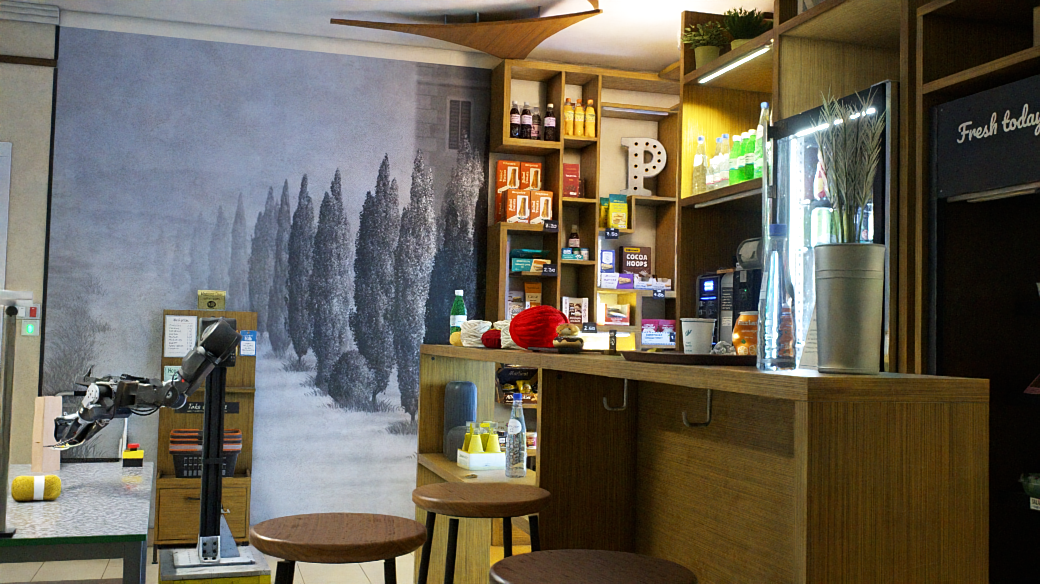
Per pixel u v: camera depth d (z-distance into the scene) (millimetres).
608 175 6506
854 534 1516
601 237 6475
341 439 5965
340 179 6026
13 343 2473
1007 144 2891
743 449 2228
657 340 6248
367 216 6062
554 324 3211
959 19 3261
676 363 2045
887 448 1538
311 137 5989
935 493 1558
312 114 5996
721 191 4495
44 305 5545
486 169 6280
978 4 3113
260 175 5898
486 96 6300
